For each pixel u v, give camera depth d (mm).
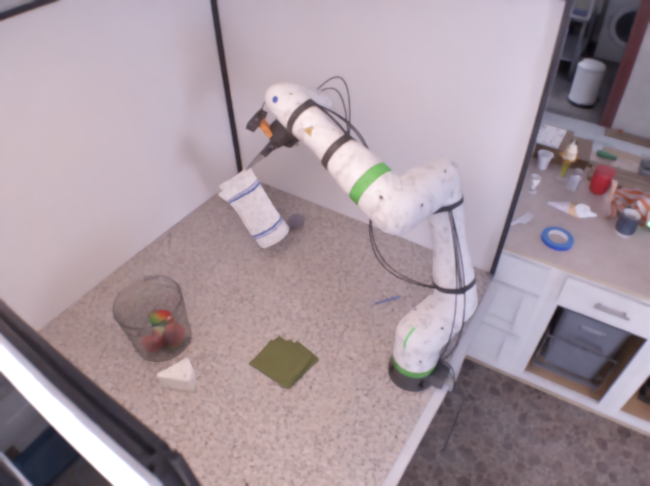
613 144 4001
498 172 1474
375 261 1800
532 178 1931
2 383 1856
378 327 1566
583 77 4363
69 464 2002
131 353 1507
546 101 1234
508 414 2169
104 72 1450
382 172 1099
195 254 1856
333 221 1985
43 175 1400
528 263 1736
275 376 1412
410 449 1253
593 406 2017
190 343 1535
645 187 1964
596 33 6046
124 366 1469
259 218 1638
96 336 1560
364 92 1587
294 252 1850
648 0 3409
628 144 4002
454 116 1447
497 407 2199
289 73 1724
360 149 1132
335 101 1681
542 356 2132
